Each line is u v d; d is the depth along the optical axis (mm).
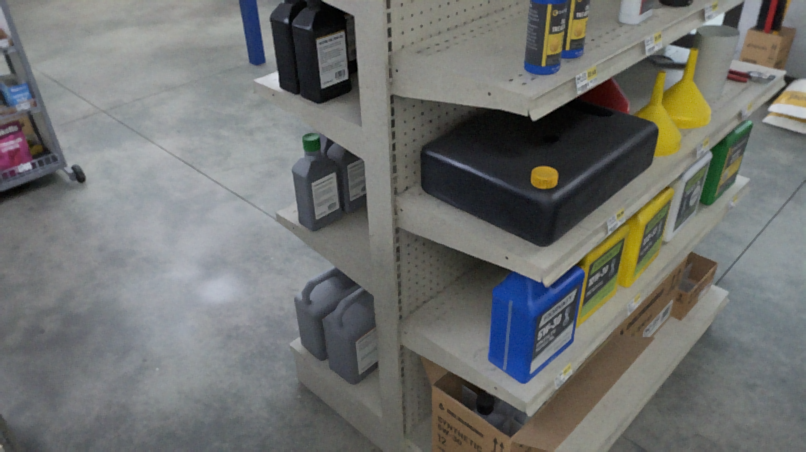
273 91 1491
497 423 1601
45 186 3301
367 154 1306
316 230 1670
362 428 1967
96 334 2391
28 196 3224
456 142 1270
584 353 1466
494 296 1301
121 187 3273
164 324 2426
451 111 1363
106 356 2296
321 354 2008
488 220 1214
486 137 1284
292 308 2481
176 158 3514
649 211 1508
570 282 1309
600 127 1315
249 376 2201
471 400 1716
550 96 1021
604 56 1112
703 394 2086
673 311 2140
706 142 1505
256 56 4615
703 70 1637
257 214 3033
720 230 2829
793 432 1957
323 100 1406
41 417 2080
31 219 3049
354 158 1667
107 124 3896
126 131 3809
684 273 2246
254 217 3012
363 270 1554
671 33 1273
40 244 2878
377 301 1533
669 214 1710
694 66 1521
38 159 3189
